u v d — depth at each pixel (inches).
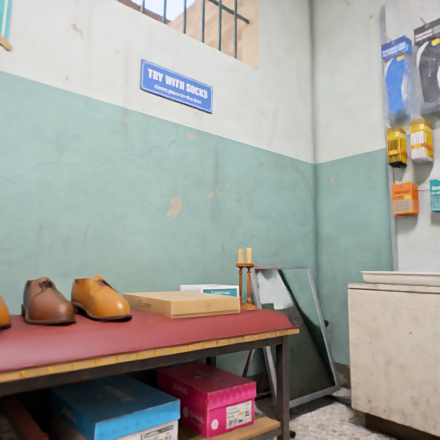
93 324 32.82
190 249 58.24
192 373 47.03
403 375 48.31
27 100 45.10
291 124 77.90
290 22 81.34
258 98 72.08
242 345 41.01
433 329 46.19
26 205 43.85
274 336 43.09
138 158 54.00
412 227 63.89
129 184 52.66
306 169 79.66
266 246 69.32
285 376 44.77
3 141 42.98
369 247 70.32
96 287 37.87
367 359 52.15
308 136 81.34
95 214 49.07
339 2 81.34
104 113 51.32
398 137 63.89
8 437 29.09
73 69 49.15
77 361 28.87
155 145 56.07
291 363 58.31
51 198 45.73
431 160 61.09
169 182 57.00
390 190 67.32
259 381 64.75
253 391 43.66
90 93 50.32
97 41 51.74
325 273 77.00
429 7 65.55
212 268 60.65
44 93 46.46
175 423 36.83
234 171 66.01
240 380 44.40
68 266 46.20
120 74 53.51
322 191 79.64
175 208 57.22
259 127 71.42
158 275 54.15
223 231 62.96
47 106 46.53
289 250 73.40
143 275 52.62
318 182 80.66
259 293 59.66
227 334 38.88
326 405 62.00
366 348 52.42
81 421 33.55
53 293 34.19
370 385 51.45
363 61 75.37
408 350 48.16
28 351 27.30
